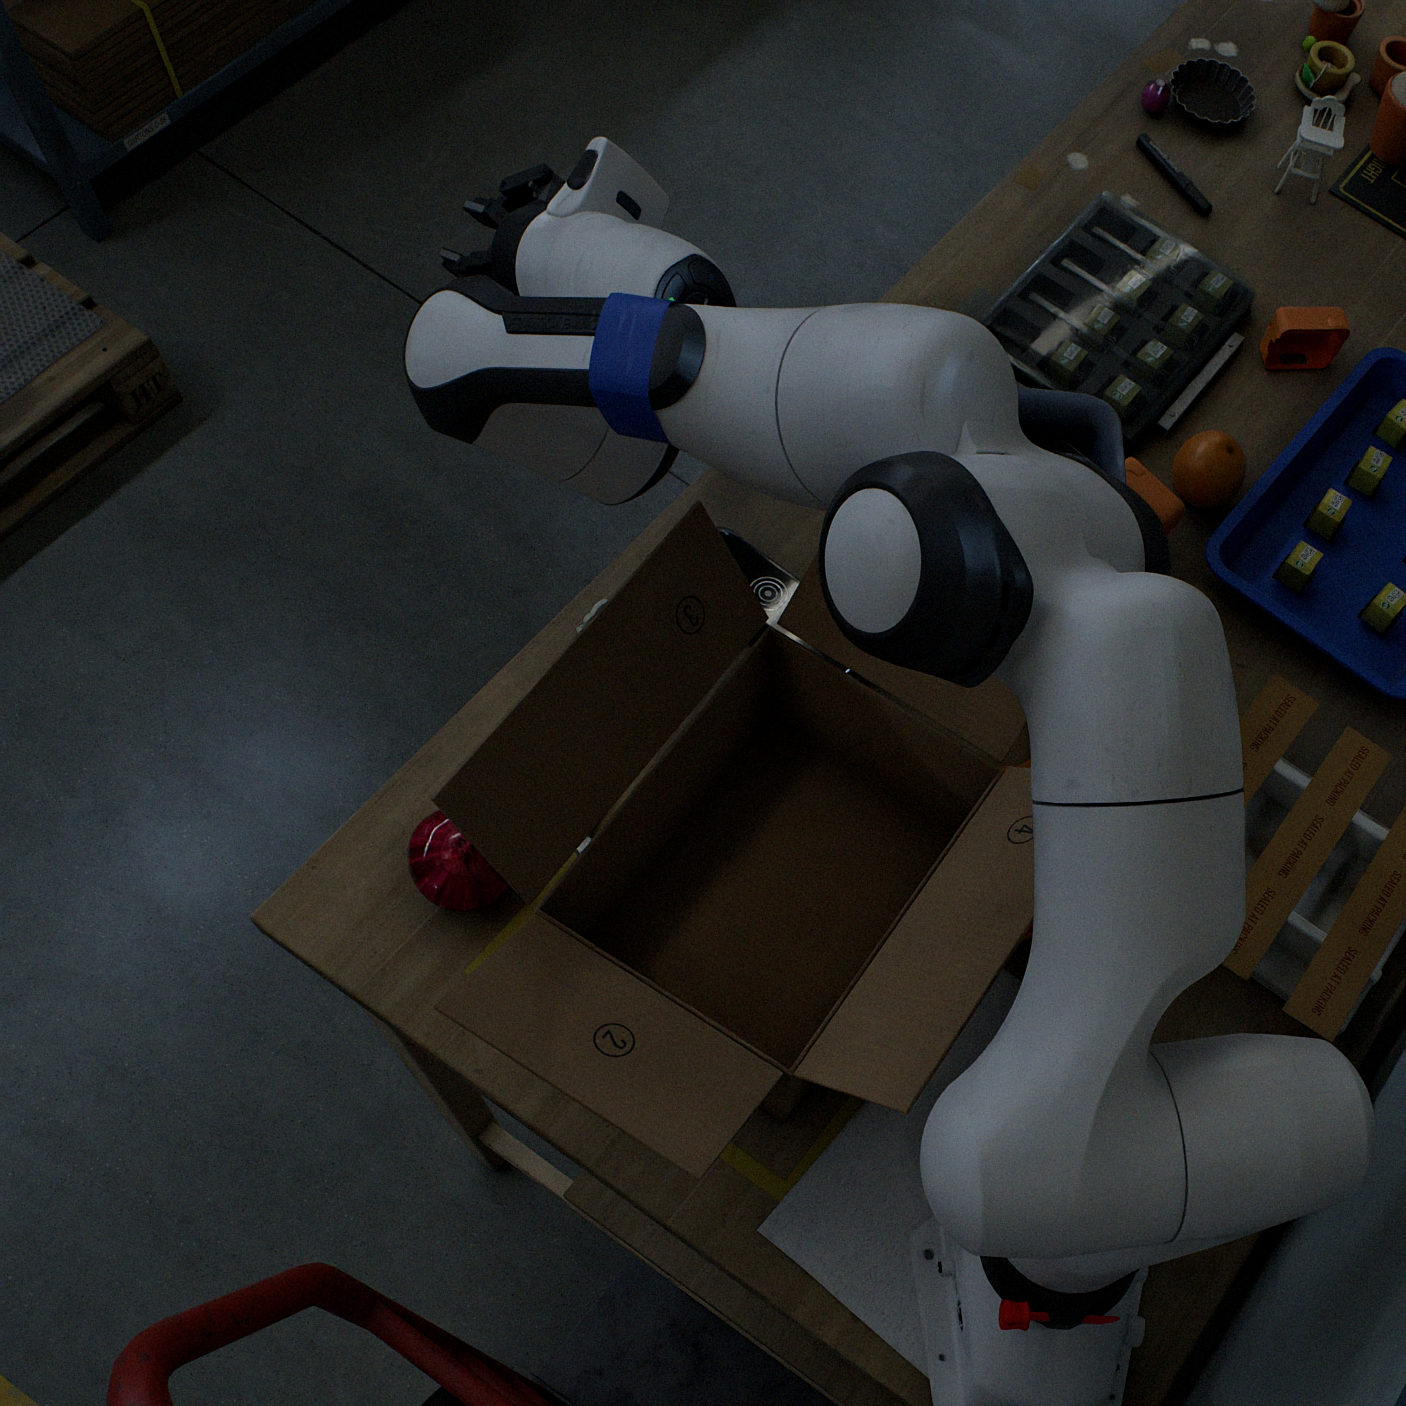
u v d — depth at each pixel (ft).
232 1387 5.546
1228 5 5.297
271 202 7.586
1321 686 4.269
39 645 6.507
